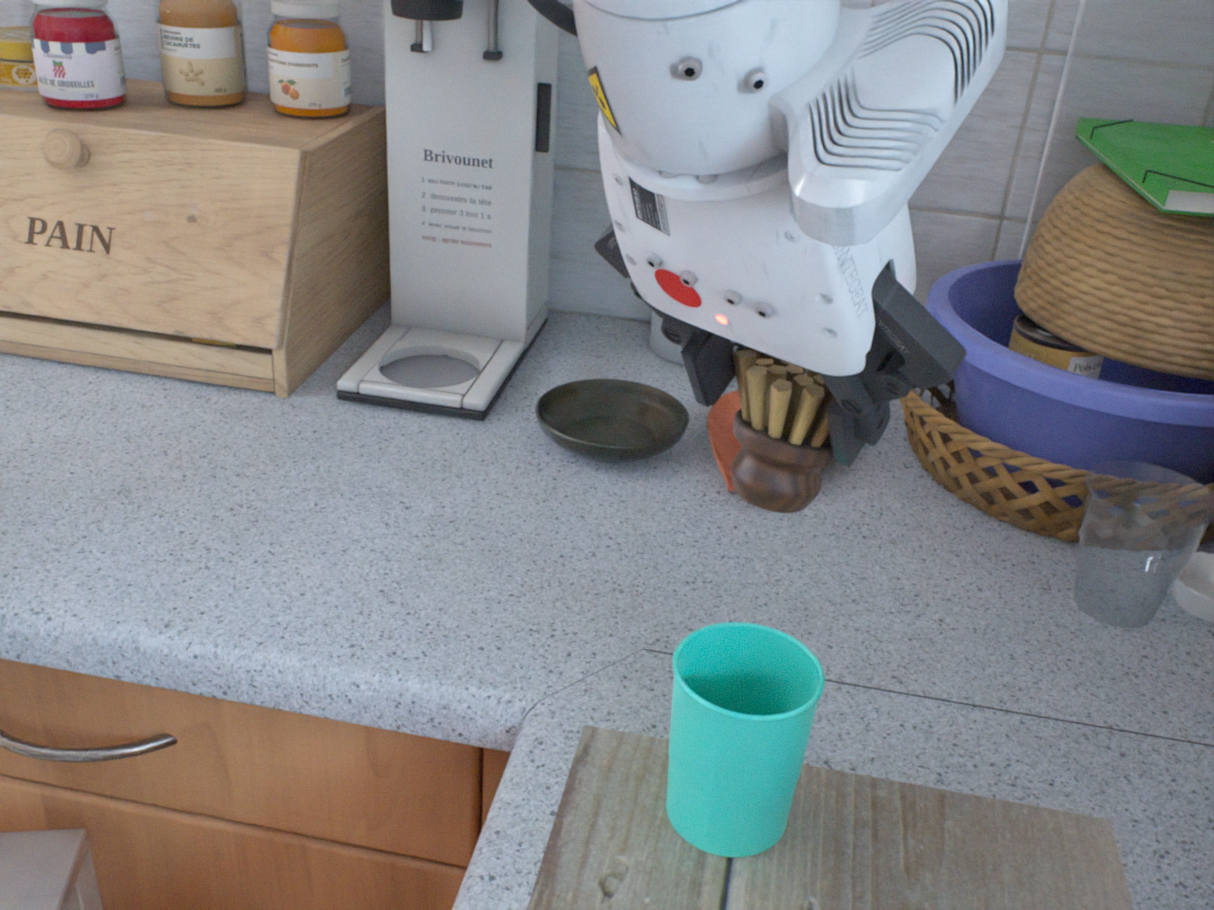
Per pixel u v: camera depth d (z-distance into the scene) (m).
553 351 1.156
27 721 0.830
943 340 0.398
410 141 1.047
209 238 0.994
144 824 0.858
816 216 0.303
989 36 0.315
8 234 1.020
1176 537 0.903
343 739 0.780
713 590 0.811
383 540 0.839
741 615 0.788
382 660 0.721
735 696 0.631
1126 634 0.798
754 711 0.633
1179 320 0.849
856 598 0.814
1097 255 0.879
